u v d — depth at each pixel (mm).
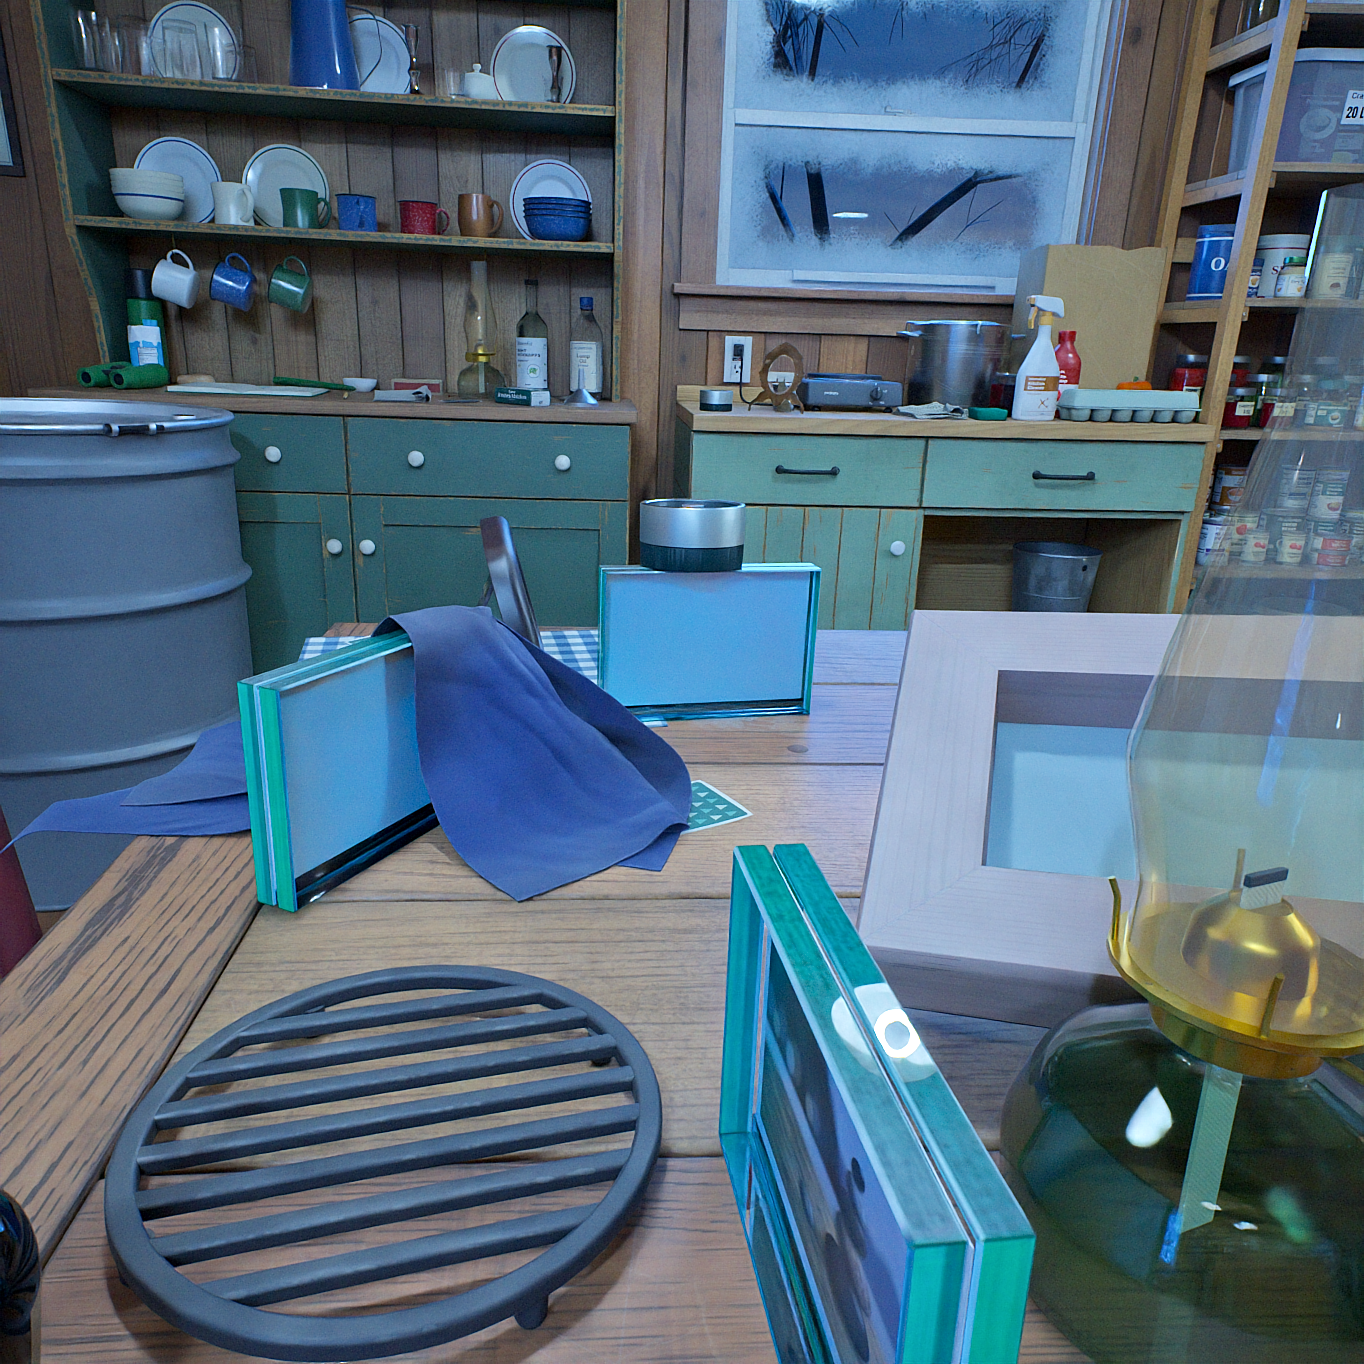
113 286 2612
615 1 2546
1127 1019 386
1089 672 484
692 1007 465
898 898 416
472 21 2593
